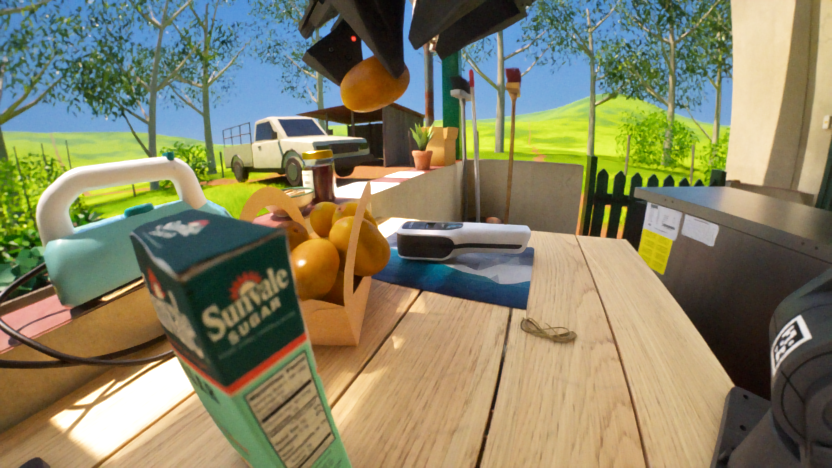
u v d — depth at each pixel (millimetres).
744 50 1294
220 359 63
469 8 150
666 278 751
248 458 94
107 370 175
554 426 165
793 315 70
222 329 64
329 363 241
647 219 836
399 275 415
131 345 206
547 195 1531
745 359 434
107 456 100
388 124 9514
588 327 272
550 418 172
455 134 1372
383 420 182
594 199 1414
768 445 63
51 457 80
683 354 200
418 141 1128
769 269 401
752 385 398
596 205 1431
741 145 1518
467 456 151
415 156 1145
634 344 232
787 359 58
